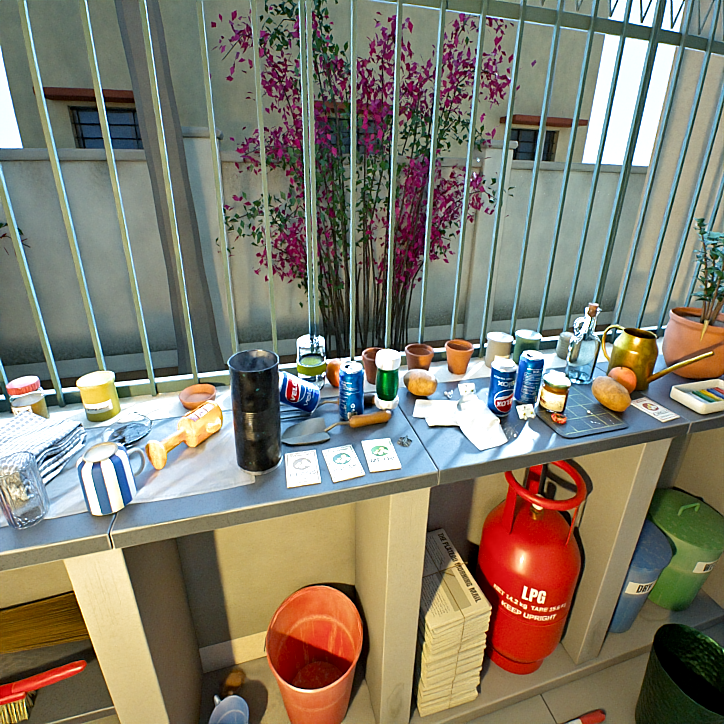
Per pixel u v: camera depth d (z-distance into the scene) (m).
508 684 1.318
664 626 1.234
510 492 1.198
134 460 0.844
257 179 3.506
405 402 1.081
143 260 3.477
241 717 1.176
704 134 1.909
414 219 3.791
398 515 0.890
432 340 4.578
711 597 1.597
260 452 0.796
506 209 4.265
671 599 1.531
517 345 1.293
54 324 3.455
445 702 1.237
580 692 1.348
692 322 1.180
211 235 3.498
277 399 0.794
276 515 0.761
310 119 0.952
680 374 1.256
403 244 4.031
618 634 1.468
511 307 4.720
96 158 3.106
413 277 3.909
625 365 1.160
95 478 0.682
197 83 5.777
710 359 1.176
